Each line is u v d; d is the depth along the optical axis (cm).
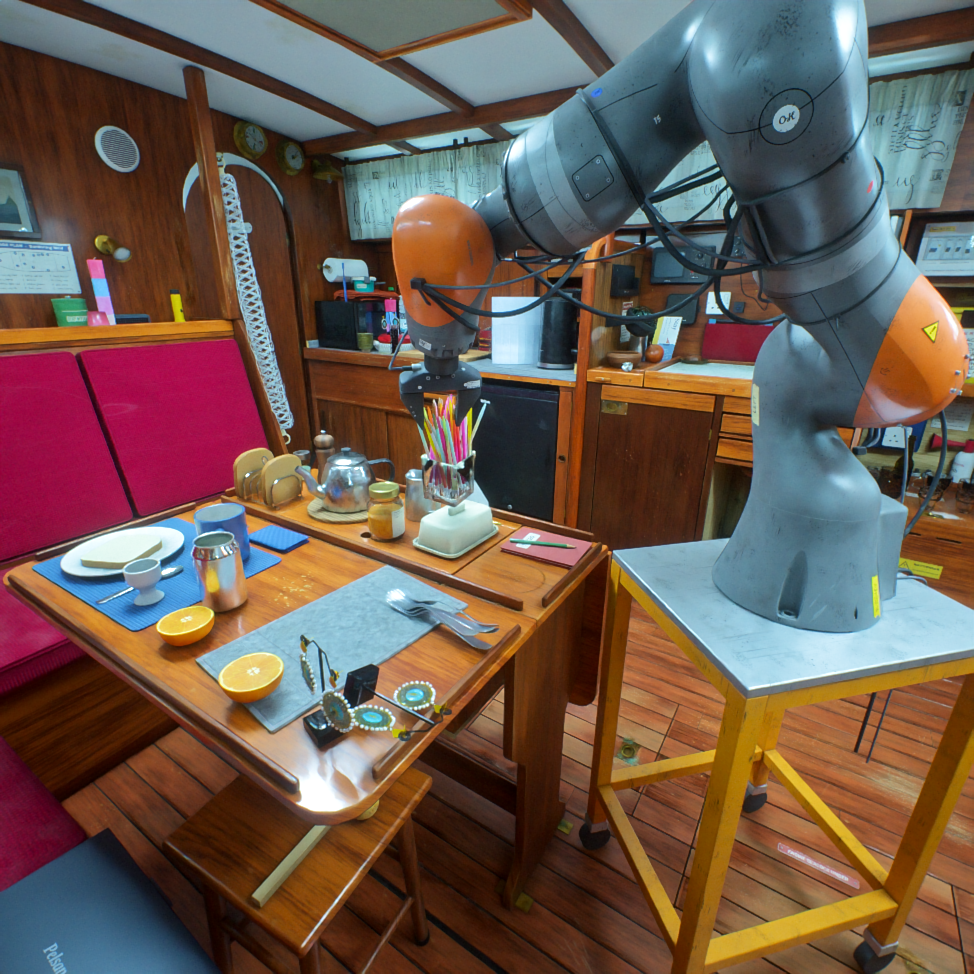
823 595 74.8
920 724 159.0
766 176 45.5
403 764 57.0
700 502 197.0
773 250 55.5
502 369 227.3
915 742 152.6
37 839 78.5
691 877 80.1
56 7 142.9
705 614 79.2
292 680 67.5
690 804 133.6
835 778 141.1
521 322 229.5
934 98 159.4
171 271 226.8
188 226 292.1
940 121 159.3
